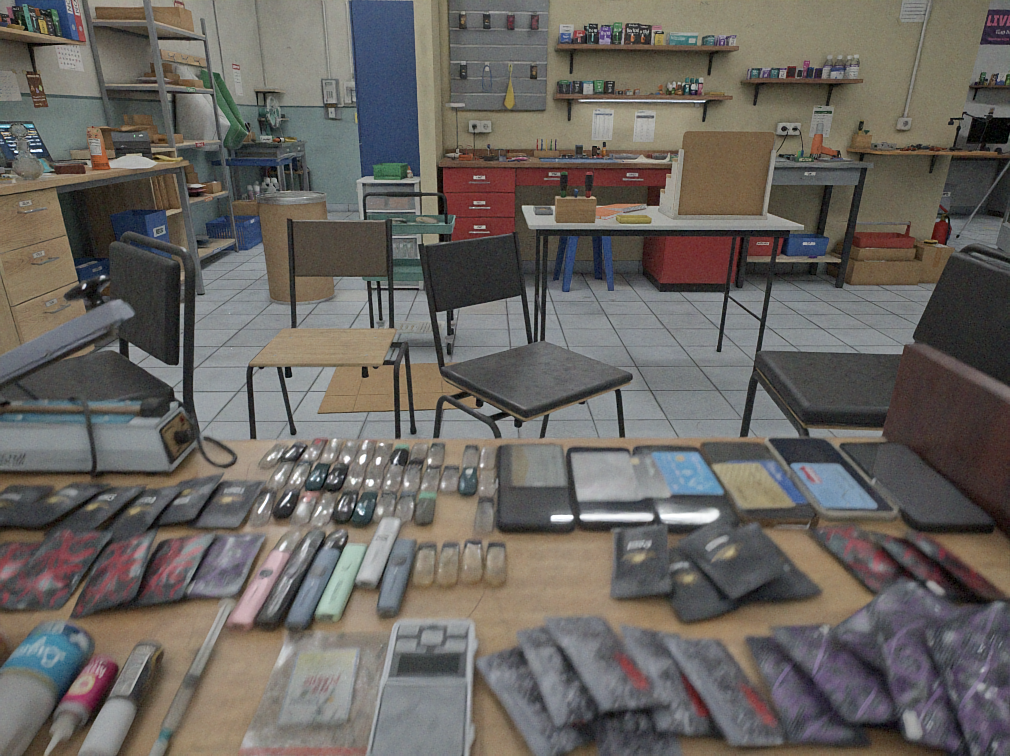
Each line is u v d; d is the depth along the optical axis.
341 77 7.589
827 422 1.539
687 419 2.599
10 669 0.406
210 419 2.567
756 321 3.864
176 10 4.749
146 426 0.692
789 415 1.639
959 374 0.675
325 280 4.186
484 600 0.527
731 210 2.736
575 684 0.422
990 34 7.587
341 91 7.645
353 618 0.507
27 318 2.656
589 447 0.752
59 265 2.855
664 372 3.078
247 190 7.043
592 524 0.612
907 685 0.415
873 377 1.702
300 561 0.552
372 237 2.237
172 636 0.488
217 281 4.694
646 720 0.412
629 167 4.124
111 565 0.543
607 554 0.584
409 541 0.580
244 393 2.809
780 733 0.408
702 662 0.449
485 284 1.943
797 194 4.848
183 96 5.343
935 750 0.404
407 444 0.758
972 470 0.657
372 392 2.815
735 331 3.679
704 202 2.721
